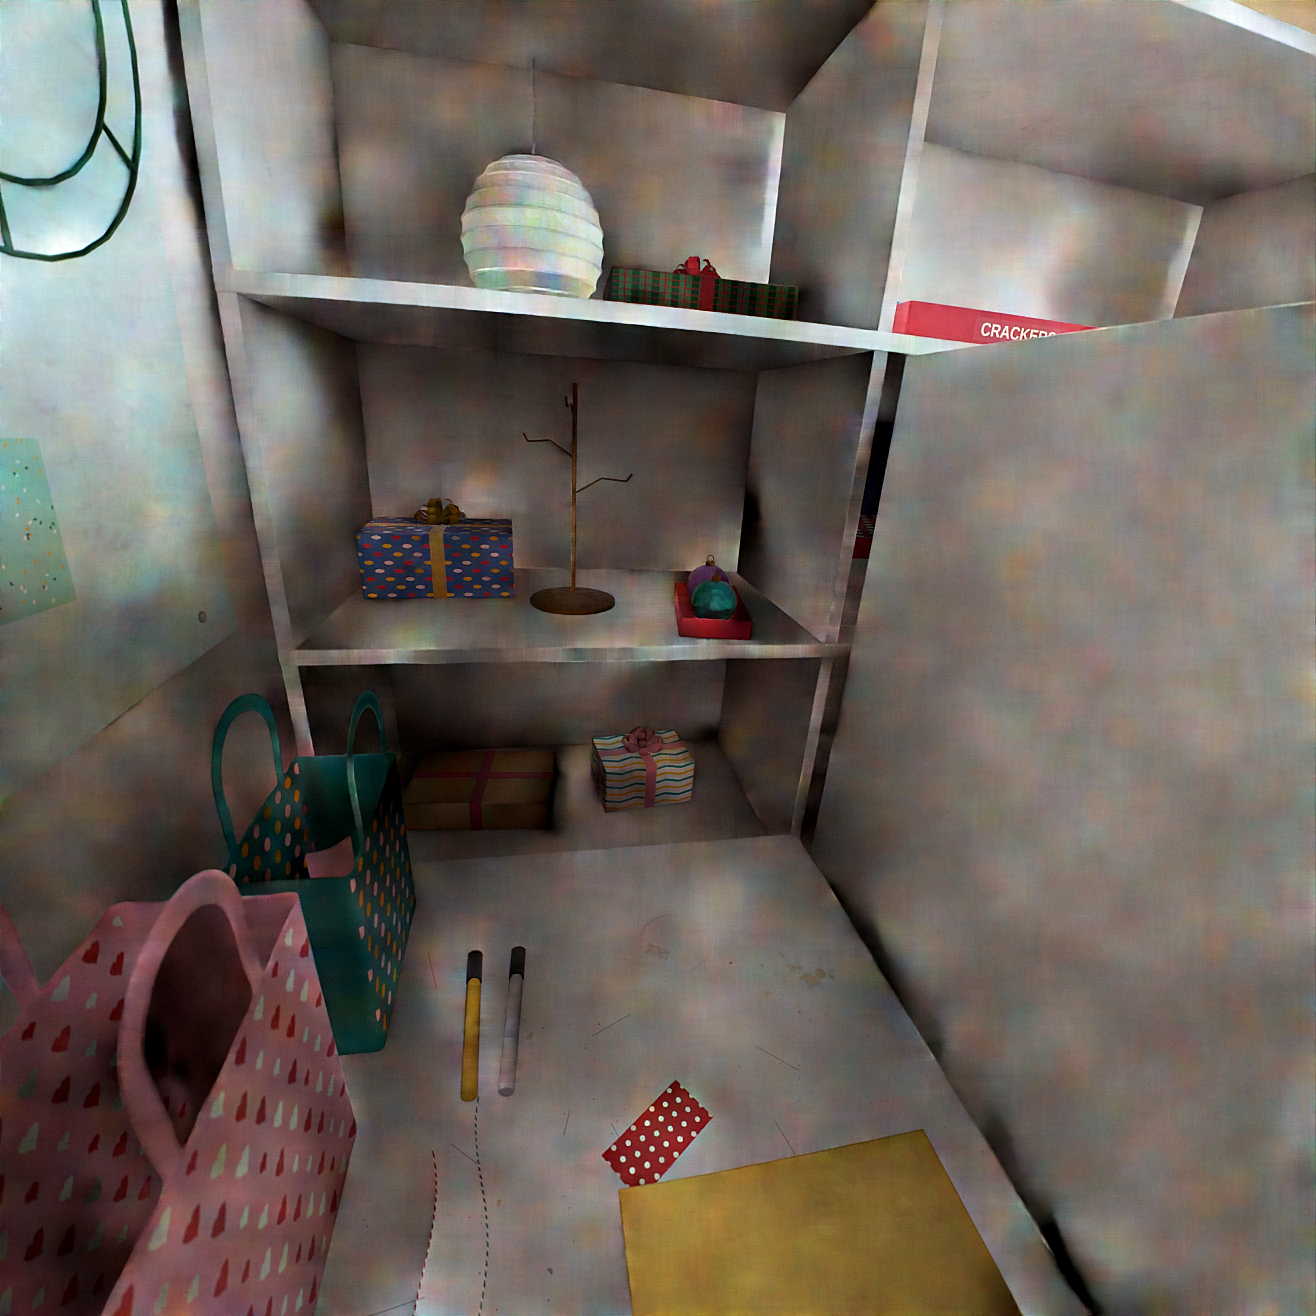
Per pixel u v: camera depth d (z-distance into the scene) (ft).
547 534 3.218
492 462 3.026
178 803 1.491
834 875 2.426
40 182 0.945
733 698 3.538
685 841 2.934
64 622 1.048
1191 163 2.723
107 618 1.161
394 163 2.481
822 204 2.316
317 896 1.317
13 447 0.933
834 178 2.214
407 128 2.442
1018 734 1.465
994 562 1.538
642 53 2.285
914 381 1.856
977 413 1.586
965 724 1.655
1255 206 2.894
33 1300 0.791
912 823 1.902
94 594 1.125
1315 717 0.868
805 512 2.538
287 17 1.848
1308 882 0.874
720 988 1.801
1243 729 0.968
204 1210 0.725
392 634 2.190
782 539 2.786
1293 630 0.895
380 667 3.077
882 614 2.063
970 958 1.633
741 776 3.412
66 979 0.909
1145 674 1.140
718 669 3.737
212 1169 0.748
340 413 2.471
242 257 1.619
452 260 2.660
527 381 2.913
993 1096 1.536
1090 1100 1.248
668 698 3.748
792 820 2.716
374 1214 1.213
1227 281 3.053
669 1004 1.739
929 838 1.816
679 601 2.784
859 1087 1.537
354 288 1.642
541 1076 1.518
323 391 2.271
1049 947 1.367
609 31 2.157
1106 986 1.218
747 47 2.202
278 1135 0.948
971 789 1.632
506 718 3.588
